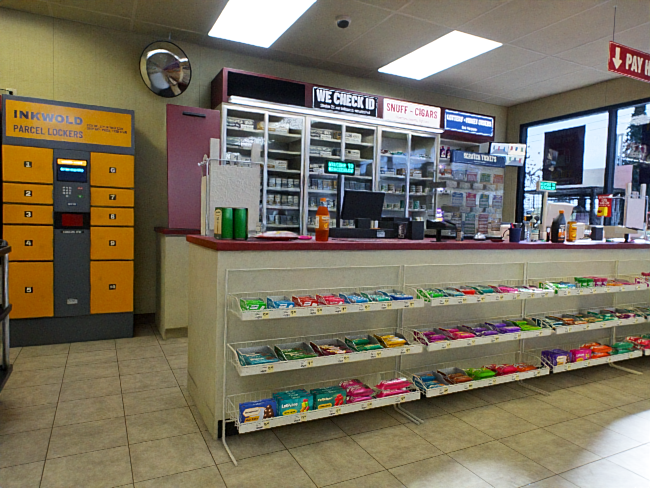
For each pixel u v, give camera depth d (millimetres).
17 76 3677
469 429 2246
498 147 5725
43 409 2334
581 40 3938
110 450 1948
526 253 2899
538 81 5084
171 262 3661
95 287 3565
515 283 2870
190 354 2583
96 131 3516
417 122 4940
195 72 4305
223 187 2511
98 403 2427
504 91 5501
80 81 3880
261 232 2240
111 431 2119
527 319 2781
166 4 3490
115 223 3602
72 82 3854
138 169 4131
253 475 1790
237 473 1801
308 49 4327
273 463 1882
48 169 3372
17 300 3337
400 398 2198
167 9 3574
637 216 4281
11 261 3524
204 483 1727
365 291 2264
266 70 4618
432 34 3902
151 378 2822
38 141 3349
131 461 1866
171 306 3683
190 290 2586
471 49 4203
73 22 3830
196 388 2425
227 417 2065
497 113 6111
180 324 3724
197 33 4019
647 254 3522
